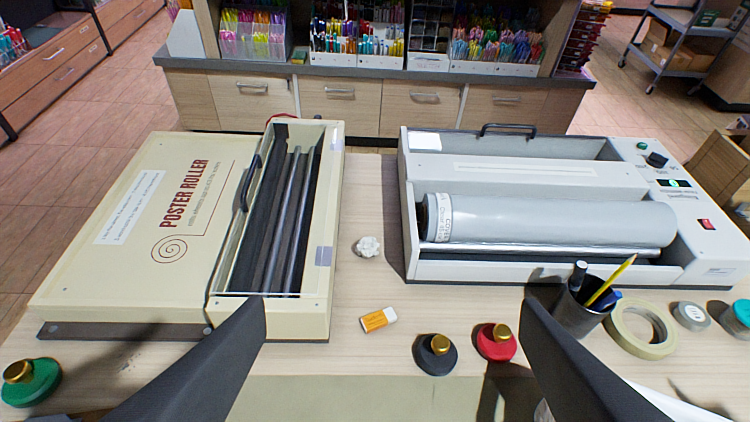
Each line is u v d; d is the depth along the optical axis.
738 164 0.860
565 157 0.952
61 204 1.970
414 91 2.170
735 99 3.045
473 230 0.667
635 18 4.792
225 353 0.084
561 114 2.296
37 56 2.438
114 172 2.167
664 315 0.662
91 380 0.548
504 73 2.094
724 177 0.892
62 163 2.190
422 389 0.569
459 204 0.669
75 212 1.938
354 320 0.642
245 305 0.101
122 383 0.548
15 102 2.294
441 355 0.587
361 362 0.593
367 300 0.671
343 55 2.006
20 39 2.344
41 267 1.702
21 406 0.511
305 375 0.572
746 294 0.736
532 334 0.097
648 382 0.601
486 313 0.668
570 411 0.076
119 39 3.245
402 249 0.757
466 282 0.699
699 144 2.796
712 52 3.232
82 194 2.030
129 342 0.590
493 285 0.708
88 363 0.564
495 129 2.362
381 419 0.537
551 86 2.141
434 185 0.757
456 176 0.756
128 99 2.708
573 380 0.075
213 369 0.079
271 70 2.043
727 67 3.094
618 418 0.062
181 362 0.077
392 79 2.116
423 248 0.710
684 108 3.177
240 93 2.157
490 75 2.093
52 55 2.512
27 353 0.569
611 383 0.070
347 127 2.330
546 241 0.689
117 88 2.802
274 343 0.605
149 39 3.421
